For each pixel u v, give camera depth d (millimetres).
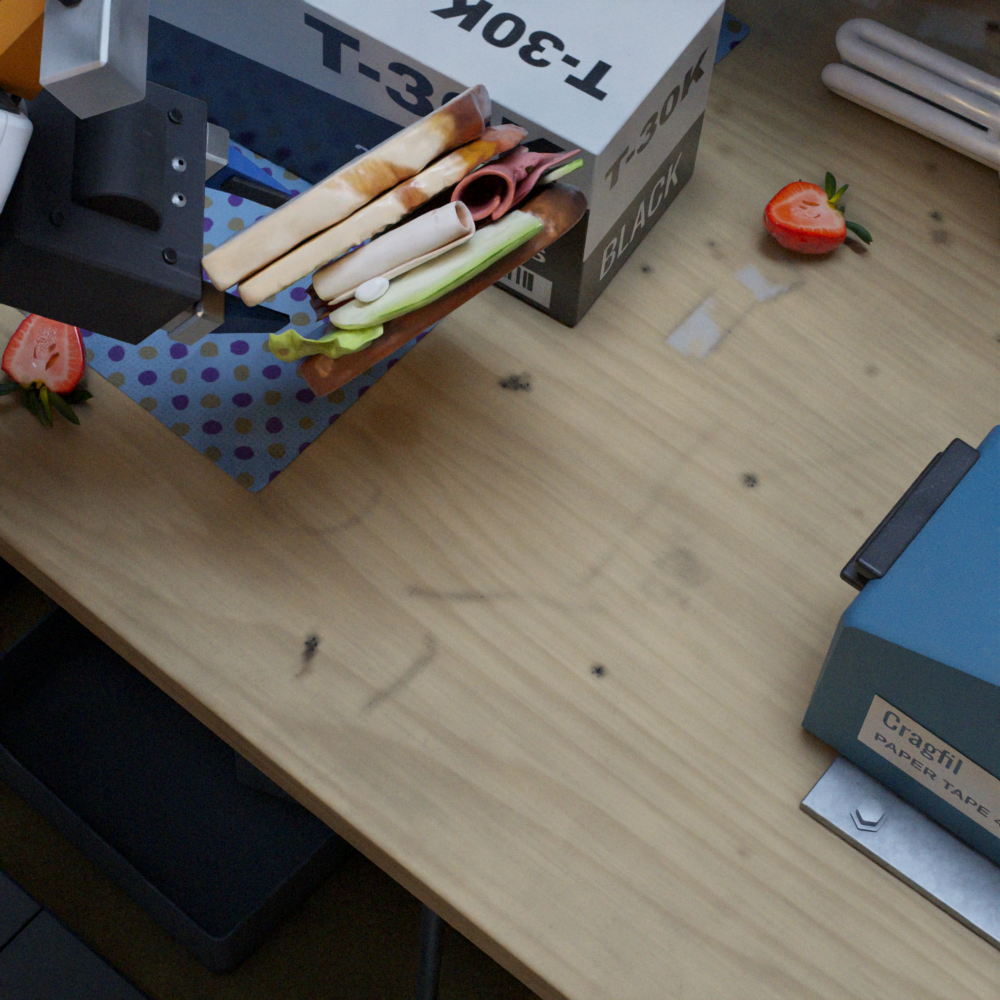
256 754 1045
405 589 1075
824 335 1148
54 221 891
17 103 883
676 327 1146
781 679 1063
